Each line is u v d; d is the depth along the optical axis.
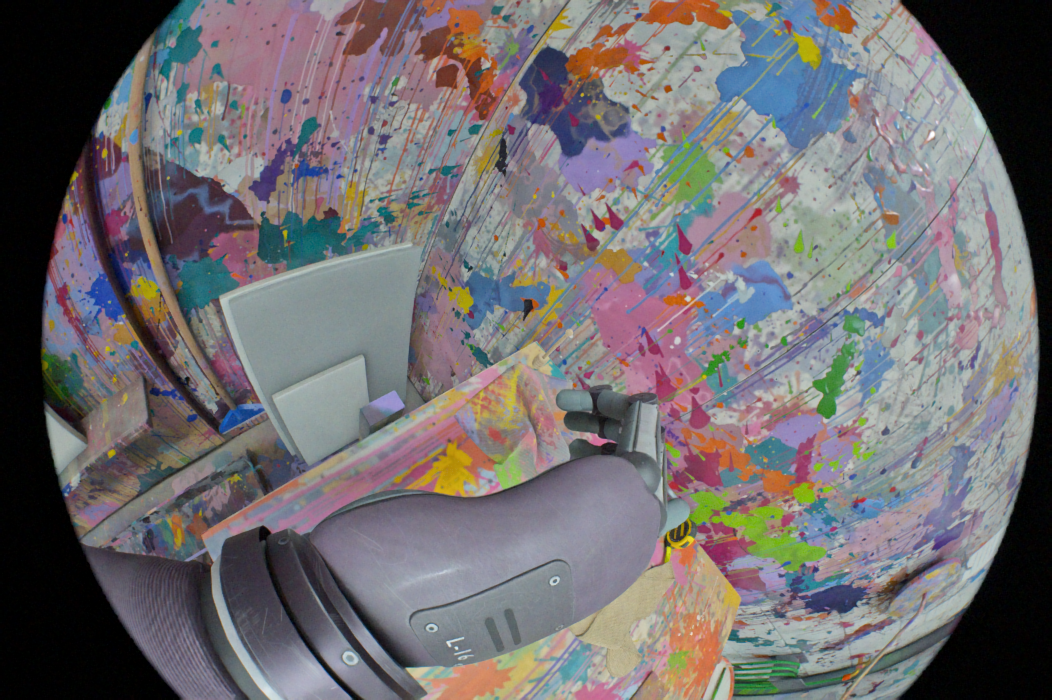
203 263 0.298
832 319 0.320
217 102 0.137
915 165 0.128
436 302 0.903
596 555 0.066
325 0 0.130
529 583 0.056
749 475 0.486
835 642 0.341
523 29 0.364
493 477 0.407
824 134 0.226
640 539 0.075
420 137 0.482
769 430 0.439
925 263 0.173
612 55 0.357
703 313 0.458
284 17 0.111
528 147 0.531
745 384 0.448
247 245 0.366
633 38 0.320
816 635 0.404
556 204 0.548
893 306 0.238
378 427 0.384
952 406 0.158
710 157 0.356
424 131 0.475
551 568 0.059
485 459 0.416
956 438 0.144
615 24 0.320
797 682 0.331
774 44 0.195
